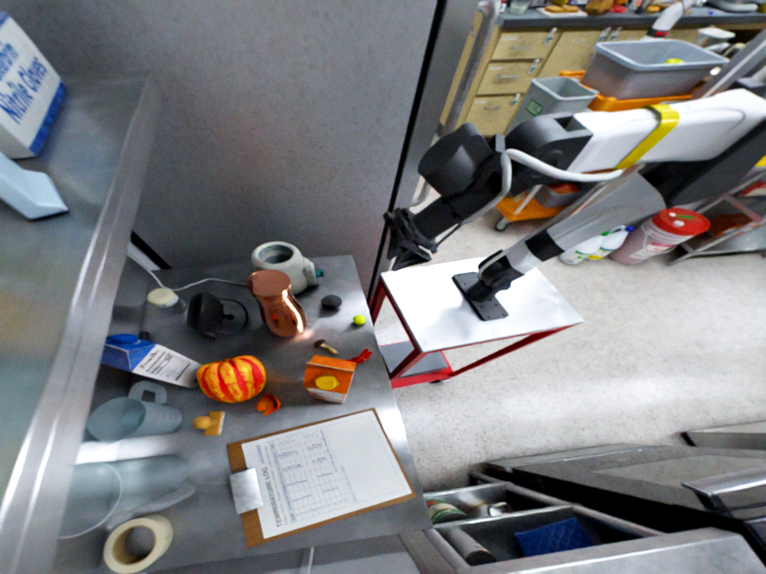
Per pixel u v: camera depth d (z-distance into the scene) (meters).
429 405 1.432
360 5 0.335
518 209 1.813
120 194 0.229
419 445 1.336
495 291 0.593
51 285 0.170
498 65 2.009
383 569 0.421
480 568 0.444
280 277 0.463
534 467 1.030
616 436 1.370
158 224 0.624
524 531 0.692
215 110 0.423
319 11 0.336
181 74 0.377
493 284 0.546
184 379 0.506
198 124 0.439
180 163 0.496
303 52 0.370
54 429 0.140
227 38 0.349
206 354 0.596
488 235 2.064
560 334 1.653
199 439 0.512
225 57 0.366
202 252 0.733
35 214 0.195
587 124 0.277
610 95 1.247
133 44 0.344
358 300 0.673
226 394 0.459
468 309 0.641
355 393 0.559
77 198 0.211
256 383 0.478
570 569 0.424
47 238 0.190
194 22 0.332
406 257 0.460
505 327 0.619
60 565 0.368
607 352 1.599
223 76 0.385
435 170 0.299
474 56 0.423
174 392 0.554
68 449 0.145
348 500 0.465
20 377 0.141
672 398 1.470
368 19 0.347
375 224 0.708
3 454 0.124
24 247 0.186
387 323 1.672
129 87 0.306
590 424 1.397
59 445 0.141
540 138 0.278
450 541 0.648
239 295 0.674
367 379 0.574
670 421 1.410
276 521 0.449
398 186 0.606
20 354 0.148
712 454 0.905
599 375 1.528
